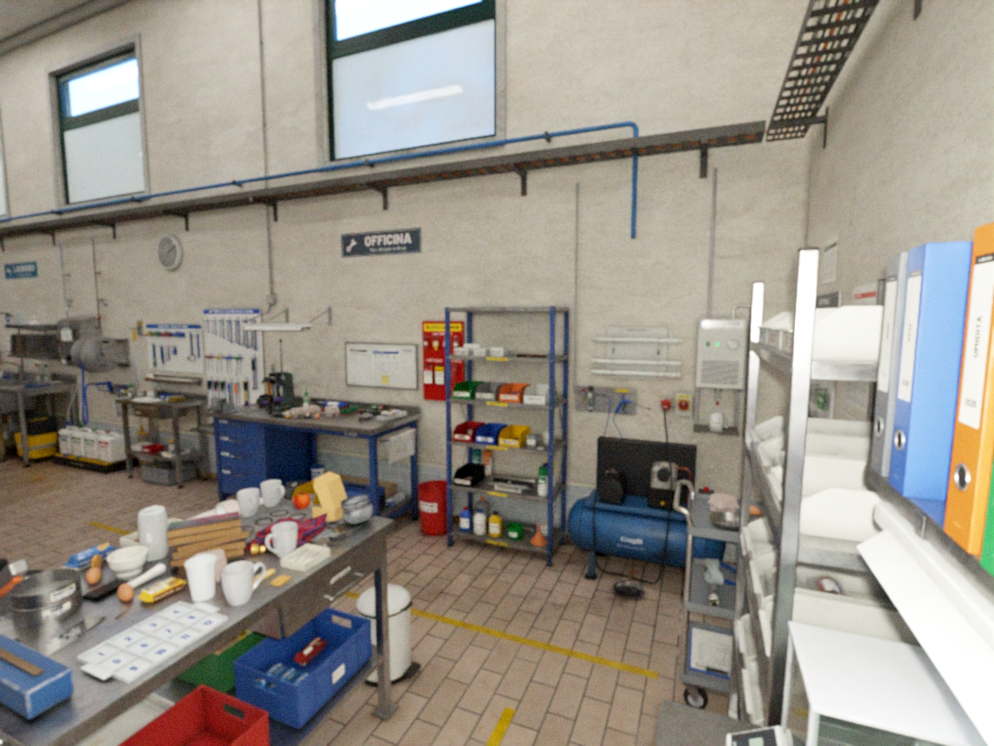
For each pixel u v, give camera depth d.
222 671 1.789
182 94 4.727
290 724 1.656
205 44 4.549
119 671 1.129
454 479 3.552
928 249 0.584
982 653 0.409
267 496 2.127
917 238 1.359
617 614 2.774
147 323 5.269
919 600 0.506
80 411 5.607
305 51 4.121
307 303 4.383
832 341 0.919
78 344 5.173
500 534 3.531
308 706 1.679
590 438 3.510
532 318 3.587
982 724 0.363
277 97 4.283
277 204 4.403
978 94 1.067
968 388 0.482
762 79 2.886
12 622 1.313
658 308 3.244
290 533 1.682
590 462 3.528
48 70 5.492
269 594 1.463
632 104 3.177
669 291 3.207
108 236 5.381
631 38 3.138
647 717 2.049
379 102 3.987
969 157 1.097
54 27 5.313
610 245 3.321
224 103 4.529
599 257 3.358
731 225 3.029
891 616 1.125
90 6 5.024
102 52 5.102
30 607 1.287
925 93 1.338
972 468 0.468
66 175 5.681
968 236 1.090
